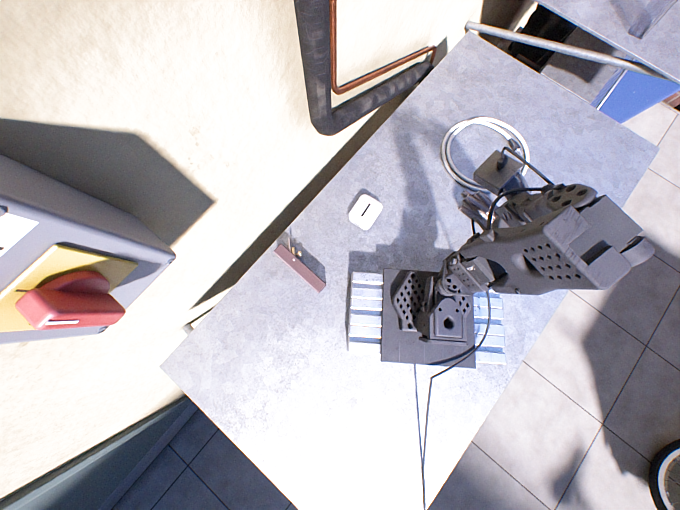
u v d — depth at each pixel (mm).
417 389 410
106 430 579
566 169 491
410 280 384
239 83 267
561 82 741
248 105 295
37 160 179
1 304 149
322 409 404
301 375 414
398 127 510
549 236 160
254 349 422
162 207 293
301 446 393
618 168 492
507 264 222
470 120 501
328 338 426
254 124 323
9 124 158
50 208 146
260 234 549
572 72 748
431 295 338
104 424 550
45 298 151
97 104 185
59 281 164
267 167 407
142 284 242
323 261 453
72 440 484
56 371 330
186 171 287
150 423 768
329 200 477
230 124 293
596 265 154
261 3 231
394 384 412
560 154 498
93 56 167
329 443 394
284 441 394
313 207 474
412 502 378
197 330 428
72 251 163
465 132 508
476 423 400
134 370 498
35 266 151
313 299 439
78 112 180
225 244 460
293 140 415
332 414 402
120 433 659
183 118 244
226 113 279
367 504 378
